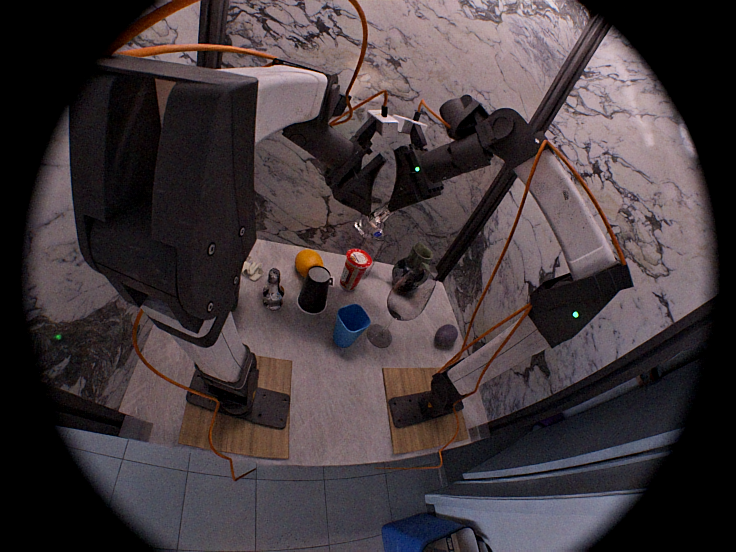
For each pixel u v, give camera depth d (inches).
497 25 11.34
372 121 11.97
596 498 11.57
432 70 14.80
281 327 20.03
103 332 8.63
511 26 11.24
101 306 8.46
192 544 17.65
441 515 29.85
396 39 12.77
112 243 2.82
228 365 8.30
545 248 17.71
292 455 12.93
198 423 11.48
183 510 20.51
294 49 12.63
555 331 8.51
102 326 8.55
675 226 7.35
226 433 11.92
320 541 24.74
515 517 18.31
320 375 18.28
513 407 17.38
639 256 9.52
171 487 22.03
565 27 10.44
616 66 9.35
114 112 1.99
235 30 10.50
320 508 29.23
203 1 7.76
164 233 2.85
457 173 13.02
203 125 2.29
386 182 23.16
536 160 8.14
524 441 45.46
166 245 3.11
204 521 20.76
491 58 13.58
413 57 13.95
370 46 13.15
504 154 9.55
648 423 16.08
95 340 7.95
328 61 13.80
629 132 9.56
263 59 12.75
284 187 22.20
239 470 29.24
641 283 9.27
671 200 7.50
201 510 21.75
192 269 3.15
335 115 10.66
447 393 14.96
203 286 3.64
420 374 21.19
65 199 5.30
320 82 7.03
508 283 21.71
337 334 19.67
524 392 16.80
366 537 27.12
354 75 8.07
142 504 18.16
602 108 11.24
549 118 16.18
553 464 23.68
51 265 5.12
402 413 17.40
